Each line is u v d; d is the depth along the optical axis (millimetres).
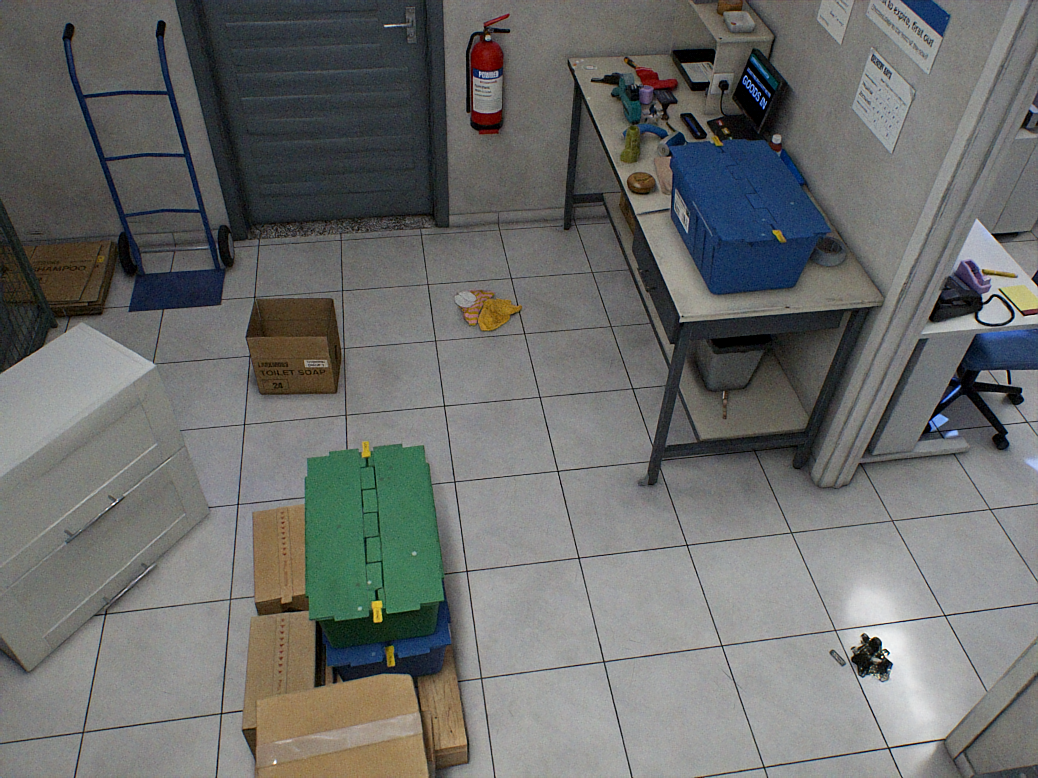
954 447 3560
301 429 3557
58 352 2734
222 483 3352
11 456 2439
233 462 3425
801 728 2757
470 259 4386
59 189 4086
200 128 3985
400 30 3928
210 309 4053
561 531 3251
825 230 2663
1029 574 3191
